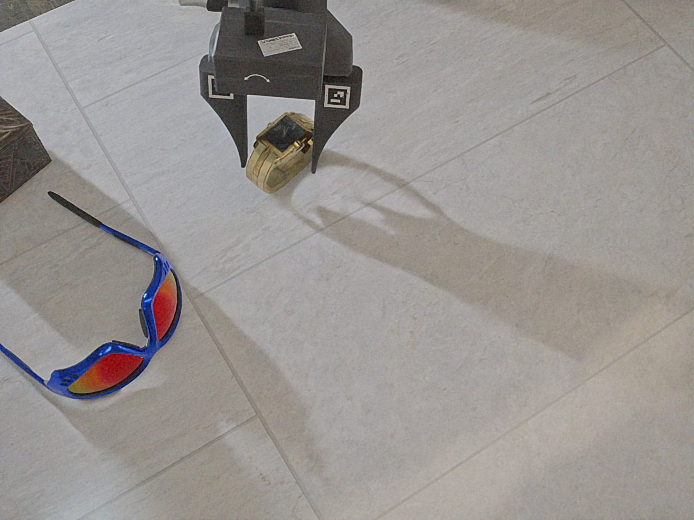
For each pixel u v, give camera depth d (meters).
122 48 0.726
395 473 0.563
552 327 0.614
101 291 0.619
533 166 0.679
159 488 0.555
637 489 0.561
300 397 0.586
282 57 0.477
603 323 0.617
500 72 0.723
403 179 0.670
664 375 0.599
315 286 0.625
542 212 0.659
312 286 0.625
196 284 0.624
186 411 0.579
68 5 0.748
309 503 0.553
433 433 0.576
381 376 0.594
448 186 0.668
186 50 0.726
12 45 0.725
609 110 0.707
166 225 0.646
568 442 0.575
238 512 0.549
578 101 0.711
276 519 0.547
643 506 0.556
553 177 0.675
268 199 0.659
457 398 0.588
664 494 0.560
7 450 0.563
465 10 0.755
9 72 0.711
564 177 0.675
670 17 0.758
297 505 0.552
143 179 0.665
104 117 0.692
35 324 0.606
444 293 0.625
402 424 0.579
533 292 0.627
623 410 0.587
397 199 0.662
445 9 0.755
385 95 0.708
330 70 0.567
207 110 0.697
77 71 0.713
